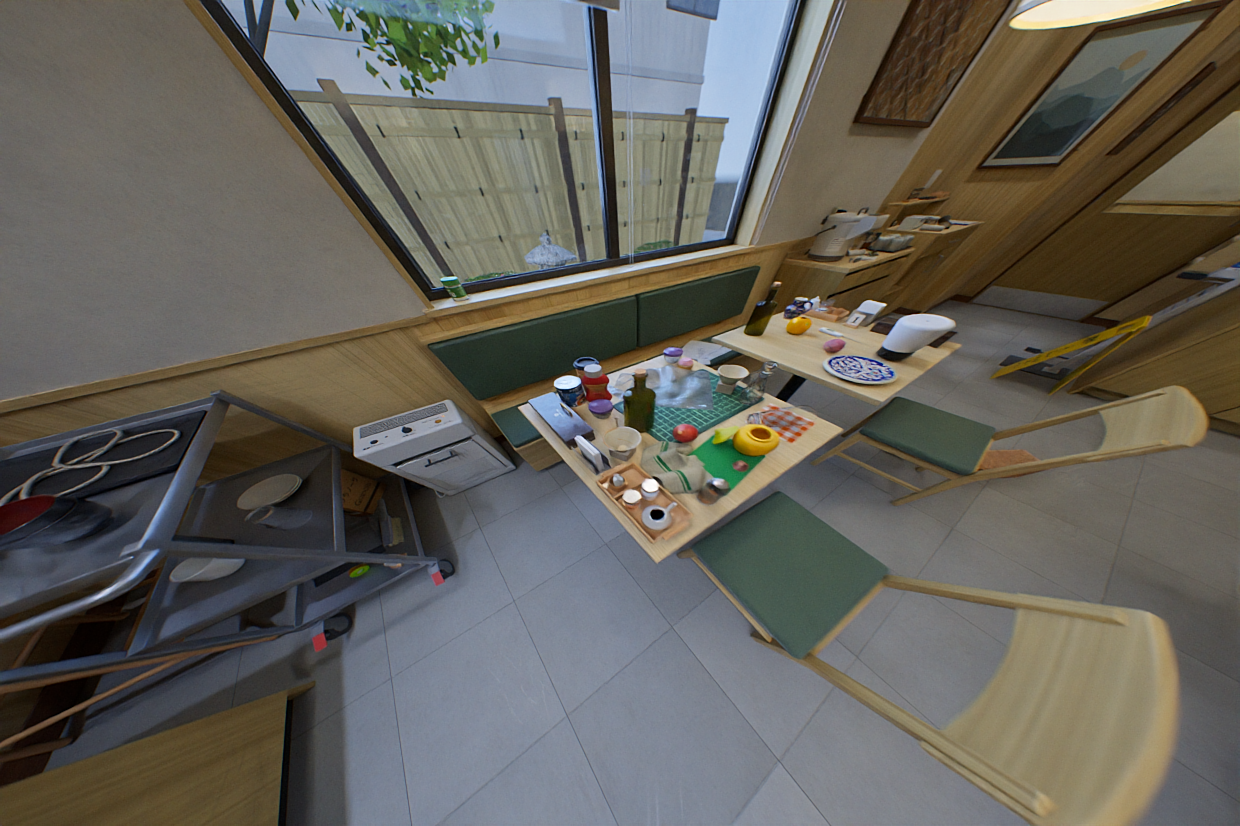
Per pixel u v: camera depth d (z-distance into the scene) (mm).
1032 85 1712
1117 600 960
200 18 423
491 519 1269
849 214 1465
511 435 1129
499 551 1158
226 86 474
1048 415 1662
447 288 900
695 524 568
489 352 1062
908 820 651
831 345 1036
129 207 510
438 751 754
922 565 1064
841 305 1922
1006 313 2788
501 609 1000
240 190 557
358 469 1239
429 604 1020
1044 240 2456
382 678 870
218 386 767
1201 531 1125
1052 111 1711
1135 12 509
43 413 639
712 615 966
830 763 717
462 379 1090
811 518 823
